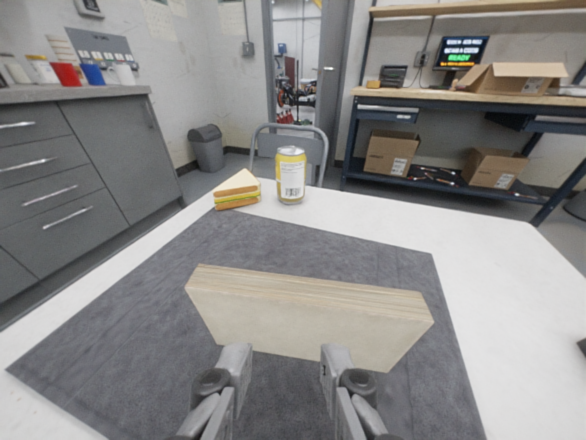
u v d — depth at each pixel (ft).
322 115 5.685
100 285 0.897
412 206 1.502
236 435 0.525
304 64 40.565
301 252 1.071
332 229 1.258
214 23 7.168
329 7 4.309
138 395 0.586
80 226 3.502
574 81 5.190
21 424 0.542
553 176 6.506
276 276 0.514
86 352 0.671
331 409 0.250
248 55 7.239
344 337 0.530
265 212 1.397
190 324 0.754
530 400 0.604
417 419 0.556
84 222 3.543
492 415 0.575
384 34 5.950
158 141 4.511
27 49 3.783
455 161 7.139
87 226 3.596
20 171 2.763
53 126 2.968
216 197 1.309
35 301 3.310
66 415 0.558
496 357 0.696
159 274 0.936
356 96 5.062
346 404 0.208
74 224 3.420
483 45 5.109
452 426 0.546
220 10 6.899
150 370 0.635
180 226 1.252
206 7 6.983
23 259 2.951
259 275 0.516
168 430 0.530
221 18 7.016
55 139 3.014
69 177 3.243
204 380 0.228
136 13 5.273
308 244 1.123
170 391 0.594
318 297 0.468
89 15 4.446
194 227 1.226
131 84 3.824
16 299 3.107
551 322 0.801
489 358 0.693
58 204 3.185
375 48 6.181
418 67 6.108
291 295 0.471
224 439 0.197
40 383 0.602
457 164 7.170
